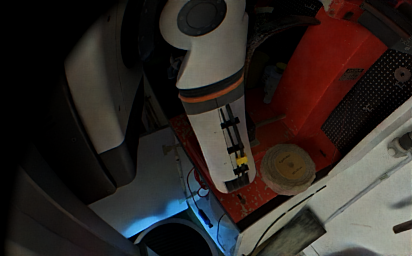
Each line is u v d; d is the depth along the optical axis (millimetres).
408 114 447
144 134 380
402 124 543
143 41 56
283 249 1214
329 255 1312
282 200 579
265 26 196
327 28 294
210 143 249
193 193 918
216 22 88
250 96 558
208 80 150
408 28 158
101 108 59
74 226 89
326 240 1224
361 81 493
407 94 453
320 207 1061
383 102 508
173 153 553
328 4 163
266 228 835
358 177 792
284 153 548
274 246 1220
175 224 842
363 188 814
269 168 516
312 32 315
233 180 366
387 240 919
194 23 75
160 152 497
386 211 819
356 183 818
